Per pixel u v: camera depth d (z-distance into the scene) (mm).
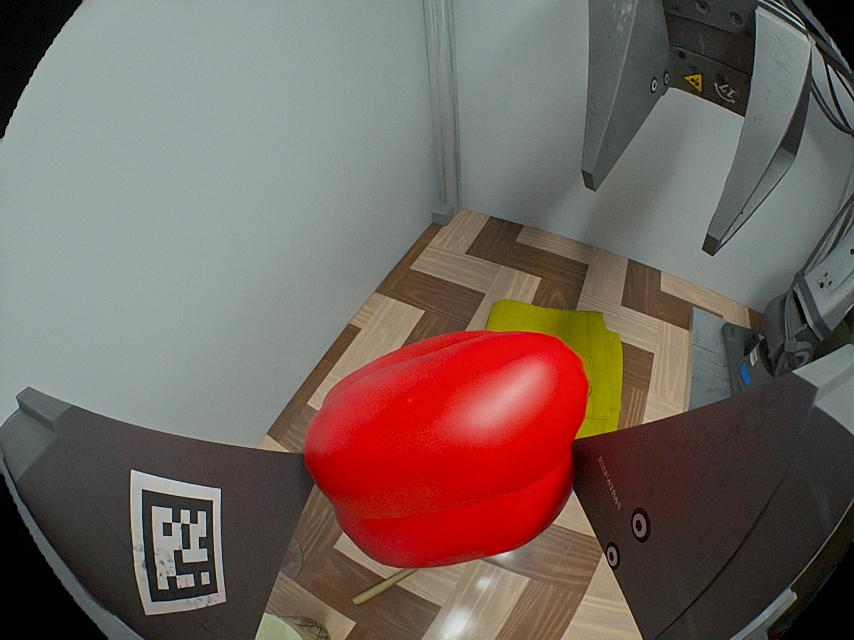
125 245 163
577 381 82
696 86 111
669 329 423
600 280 488
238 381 305
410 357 106
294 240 324
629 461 63
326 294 400
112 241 152
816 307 194
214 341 266
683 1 73
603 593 229
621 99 100
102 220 139
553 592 240
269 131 245
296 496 87
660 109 326
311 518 301
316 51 245
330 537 288
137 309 185
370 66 315
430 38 370
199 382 258
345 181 361
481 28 356
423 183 519
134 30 91
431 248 550
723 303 443
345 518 83
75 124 89
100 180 128
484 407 75
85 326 142
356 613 234
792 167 251
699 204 383
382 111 367
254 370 323
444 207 575
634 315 443
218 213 232
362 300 477
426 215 565
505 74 396
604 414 334
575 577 247
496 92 423
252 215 265
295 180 296
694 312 419
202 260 232
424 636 219
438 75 417
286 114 253
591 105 105
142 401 200
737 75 85
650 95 113
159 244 190
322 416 92
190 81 158
